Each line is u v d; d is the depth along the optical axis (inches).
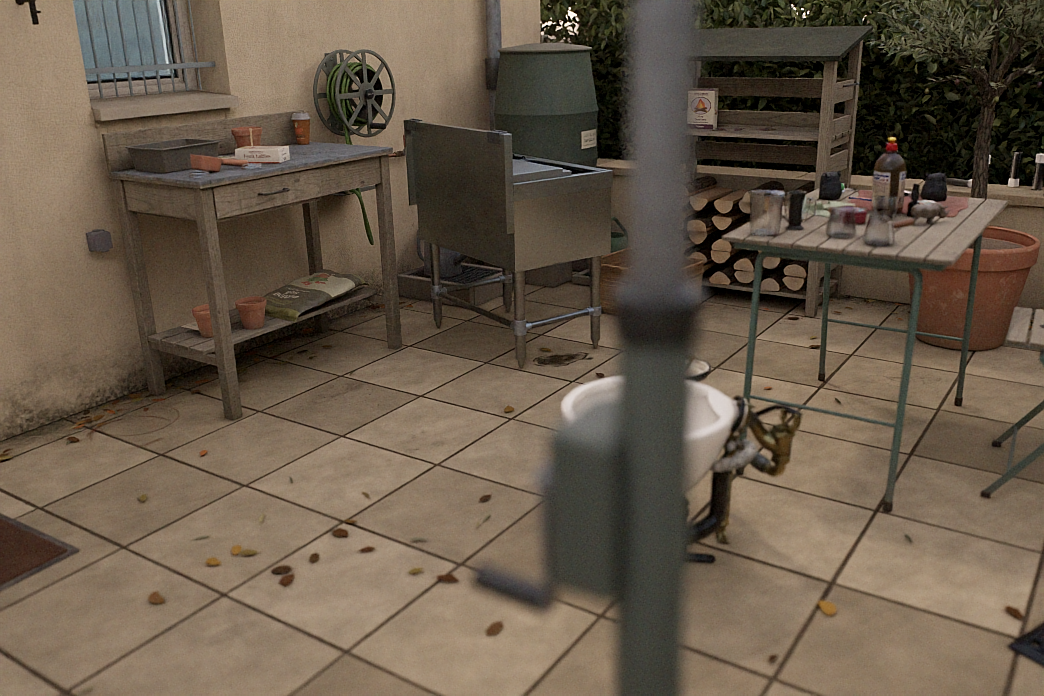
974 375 137.43
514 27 202.98
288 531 99.34
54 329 126.88
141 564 93.87
